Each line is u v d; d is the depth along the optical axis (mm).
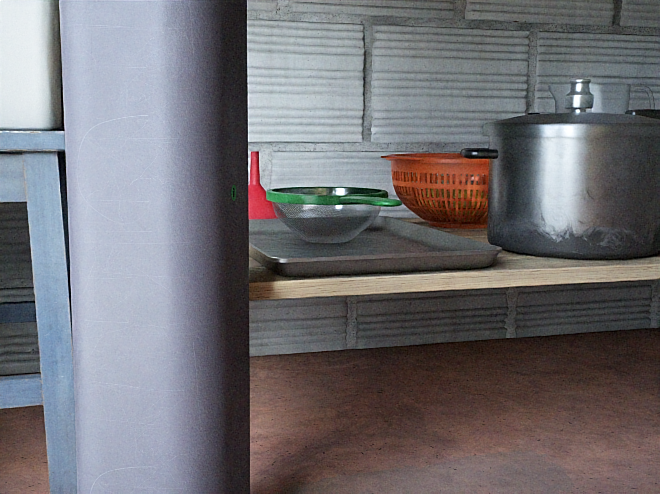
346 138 1468
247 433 501
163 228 429
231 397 468
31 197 875
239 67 462
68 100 437
